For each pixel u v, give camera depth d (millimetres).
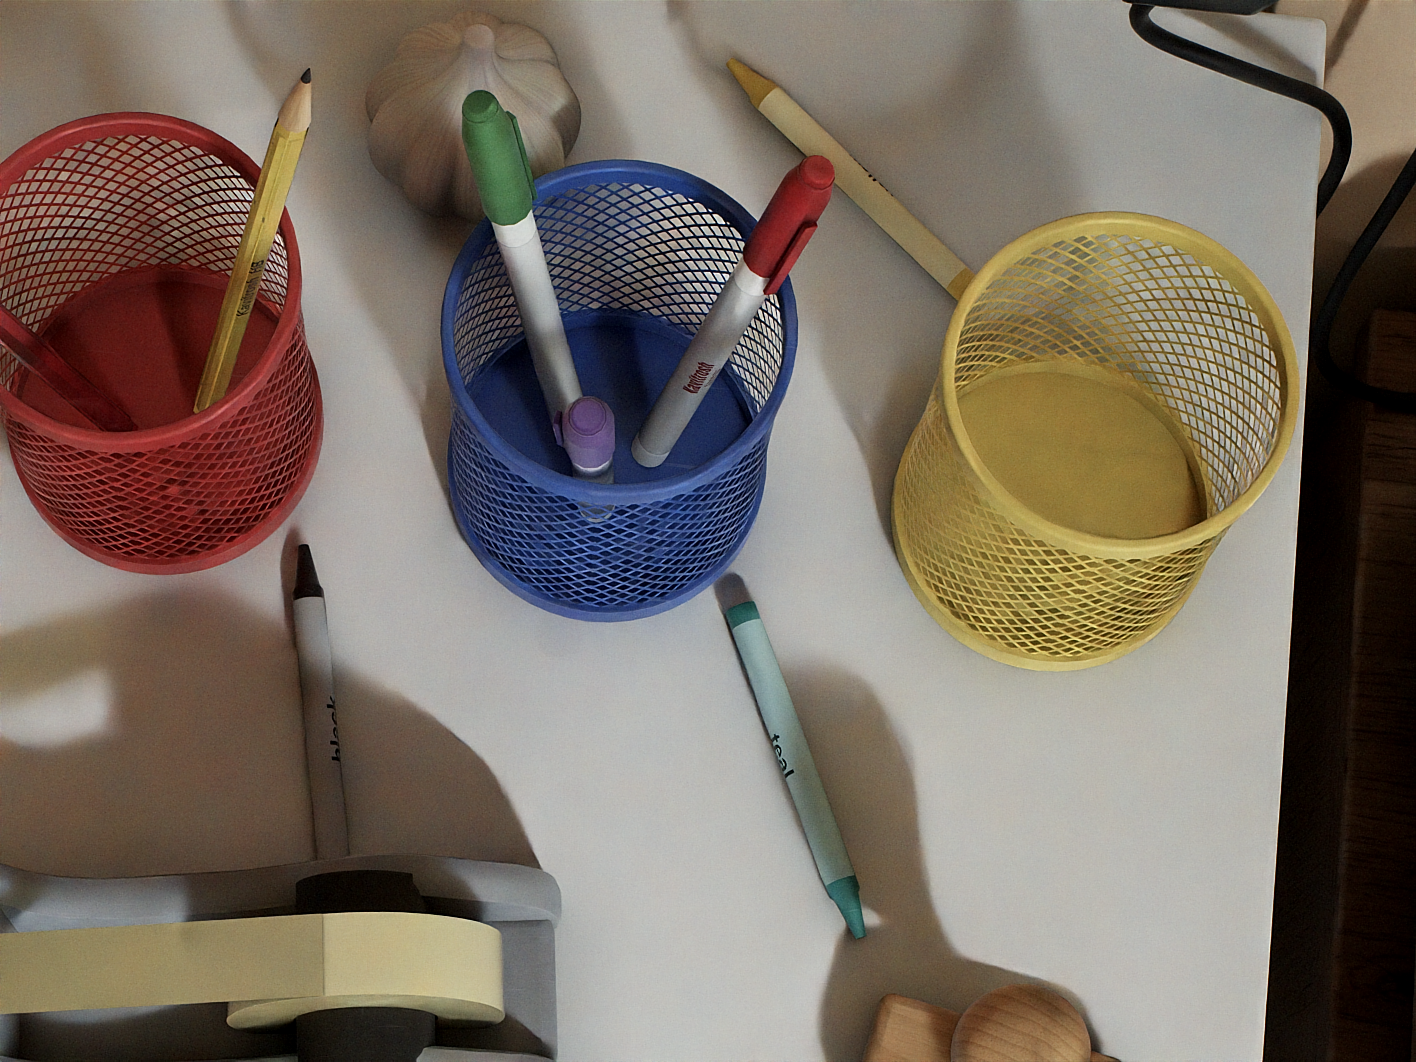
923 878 781
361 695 794
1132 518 794
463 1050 733
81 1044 756
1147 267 810
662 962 779
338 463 806
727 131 821
